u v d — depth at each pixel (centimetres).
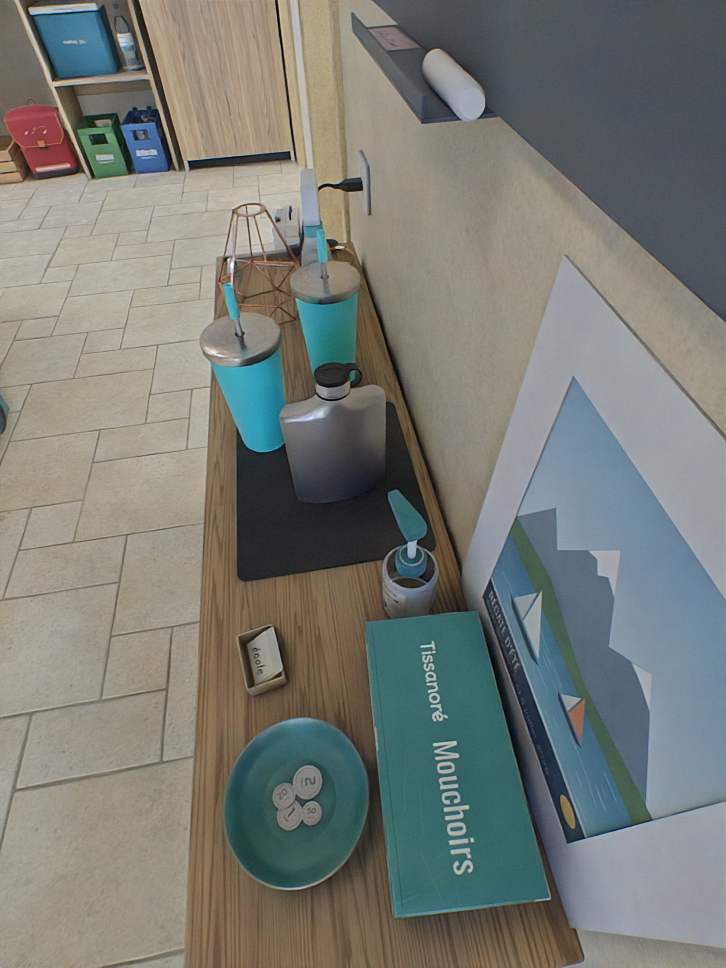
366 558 62.6
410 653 48.0
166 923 102.3
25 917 103.6
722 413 20.3
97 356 225.3
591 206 27.0
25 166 367.0
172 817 113.9
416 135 57.7
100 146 345.6
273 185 342.1
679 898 26.4
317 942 40.6
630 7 20.2
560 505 34.3
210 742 50.2
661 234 20.3
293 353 90.3
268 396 66.2
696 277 18.9
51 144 348.2
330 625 57.6
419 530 45.7
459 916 41.3
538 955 39.7
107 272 273.4
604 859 33.8
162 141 367.1
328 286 69.7
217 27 306.1
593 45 22.7
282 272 108.7
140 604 147.6
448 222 51.0
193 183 348.9
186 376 214.3
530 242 34.3
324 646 56.0
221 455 75.0
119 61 331.7
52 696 131.7
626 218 22.2
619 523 27.9
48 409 203.6
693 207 18.5
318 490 66.0
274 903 42.2
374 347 90.6
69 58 313.1
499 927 40.8
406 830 39.2
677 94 18.5
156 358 223.1
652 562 25.6
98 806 115.7
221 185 345.0
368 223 100.1
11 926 102.8
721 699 22.1
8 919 103.5
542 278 33.4
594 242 27.2
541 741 42.2
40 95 389.9
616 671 30.0
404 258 73.0
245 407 66.6
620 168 22.2
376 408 58.9
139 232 303.1
